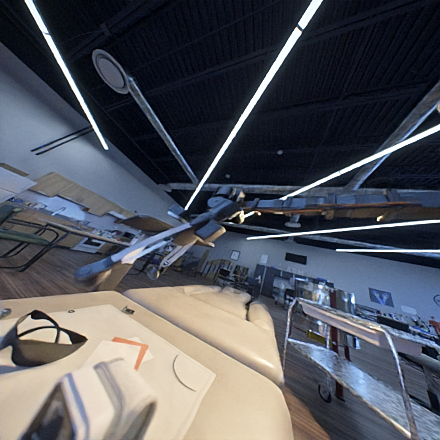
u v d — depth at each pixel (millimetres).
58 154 3414
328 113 2987
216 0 2107
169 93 3513
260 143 4105
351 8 1876
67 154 3550
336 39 2115
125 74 2178
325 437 718
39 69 2924
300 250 8051
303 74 2566
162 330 369
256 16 2138
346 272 6821
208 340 418
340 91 2616
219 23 2298
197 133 4384
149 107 2775
